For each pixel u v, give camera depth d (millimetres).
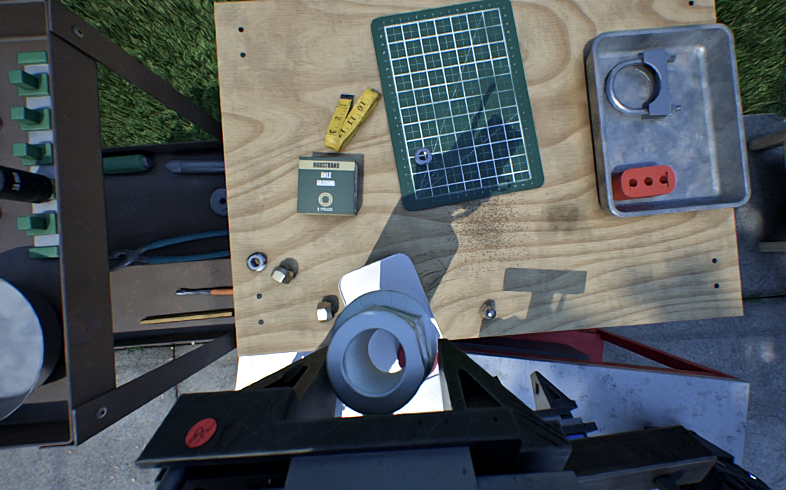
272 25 431
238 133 427
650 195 407
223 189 621
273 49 430
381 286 238
